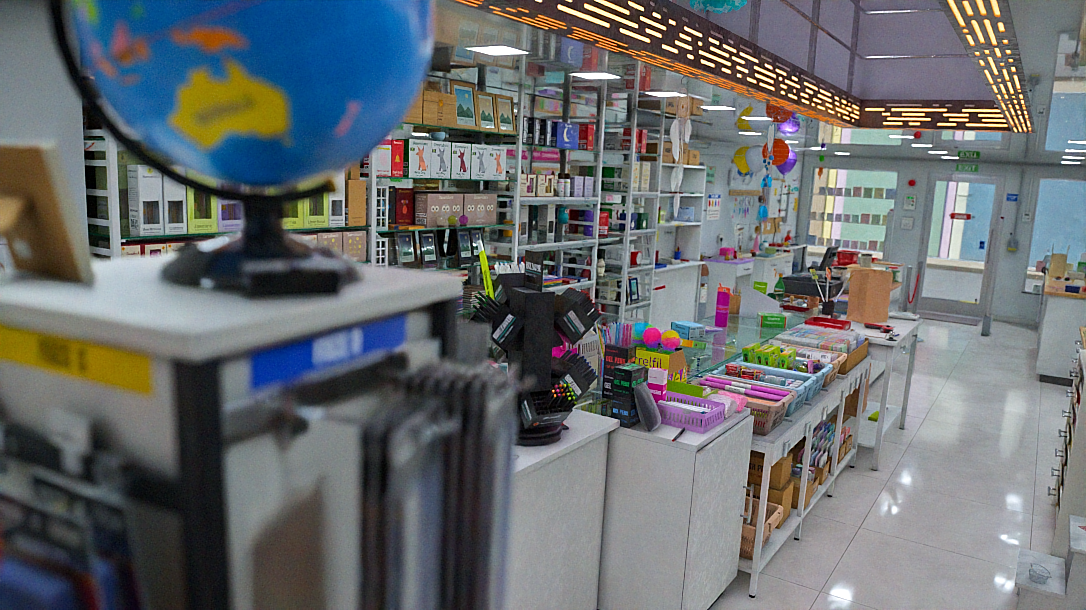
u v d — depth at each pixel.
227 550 0.516
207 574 0.501
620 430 2.832
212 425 0.492
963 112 5.522
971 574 3.519
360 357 0.663
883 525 4.020
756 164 8.163
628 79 3.820
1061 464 4.246
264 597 0.583
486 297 2.487
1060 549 3.677
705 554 2.864
